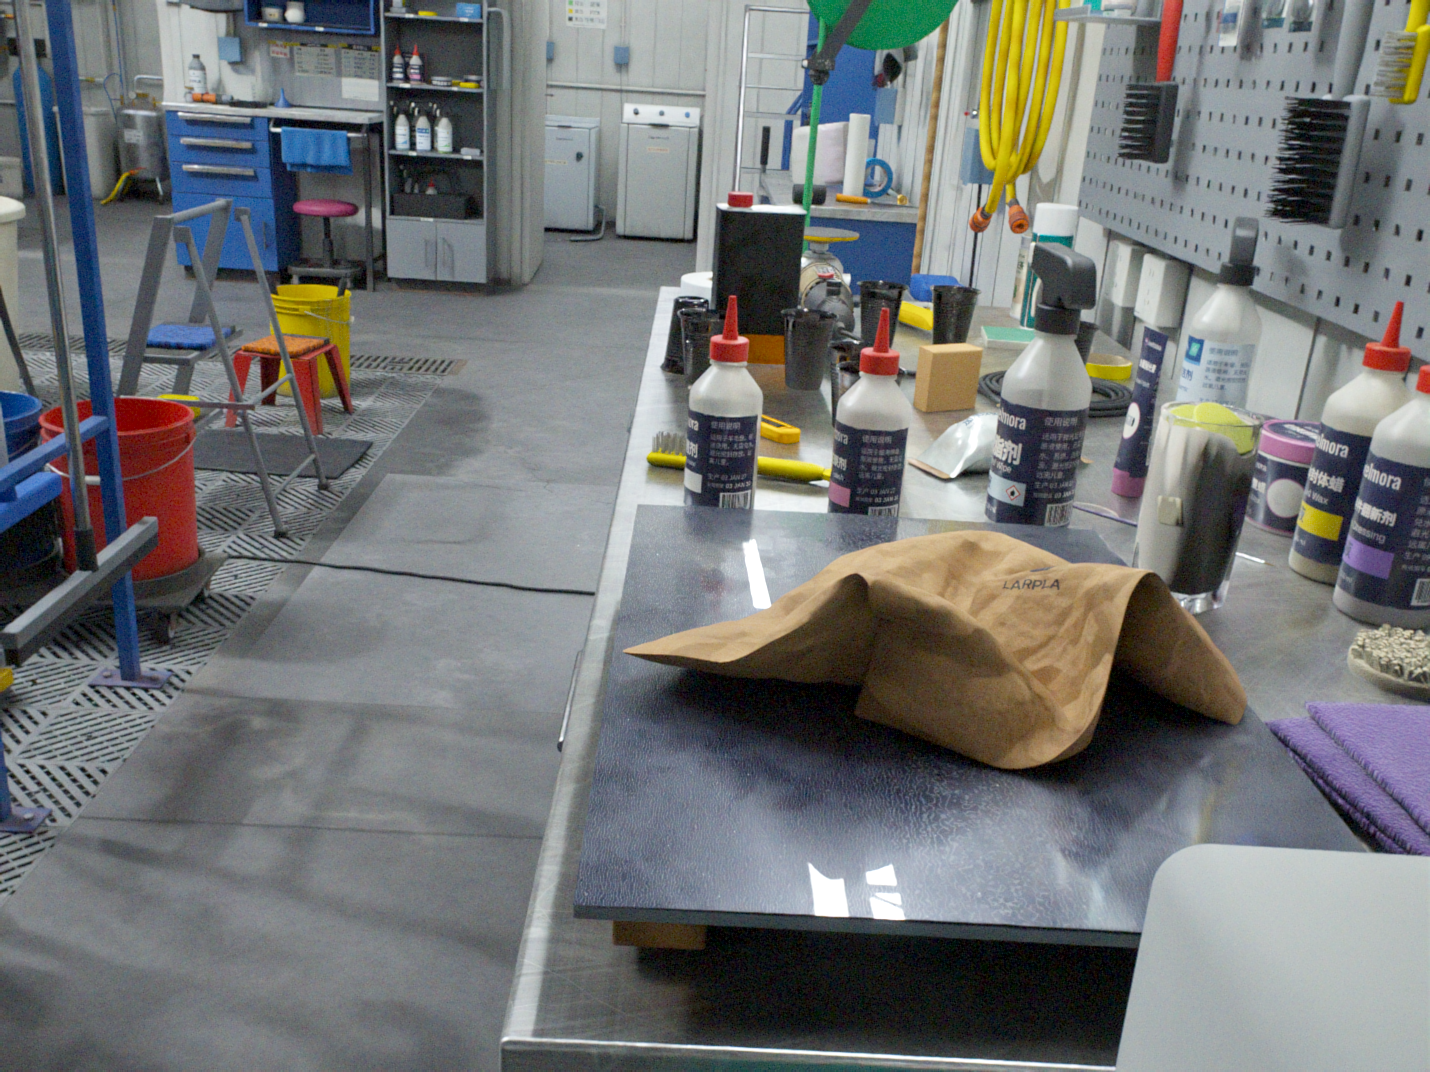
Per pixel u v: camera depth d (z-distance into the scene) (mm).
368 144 6635
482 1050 1747
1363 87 1226
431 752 2467
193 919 1968
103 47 9604
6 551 2288
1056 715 642
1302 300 1319
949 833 578
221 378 5003
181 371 3731
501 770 2421
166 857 2110
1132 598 663
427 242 6829
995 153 2570
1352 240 1228
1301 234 1331
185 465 2824
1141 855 572
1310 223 1195
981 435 1256
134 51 9659
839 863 553
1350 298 1224
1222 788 629
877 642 654
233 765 2384
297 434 4370
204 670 2728
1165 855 573
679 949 564
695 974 550
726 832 569
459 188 7076
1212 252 1555
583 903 520
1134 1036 275
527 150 7141
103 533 2750
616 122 9825
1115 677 735
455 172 7047
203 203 6723
